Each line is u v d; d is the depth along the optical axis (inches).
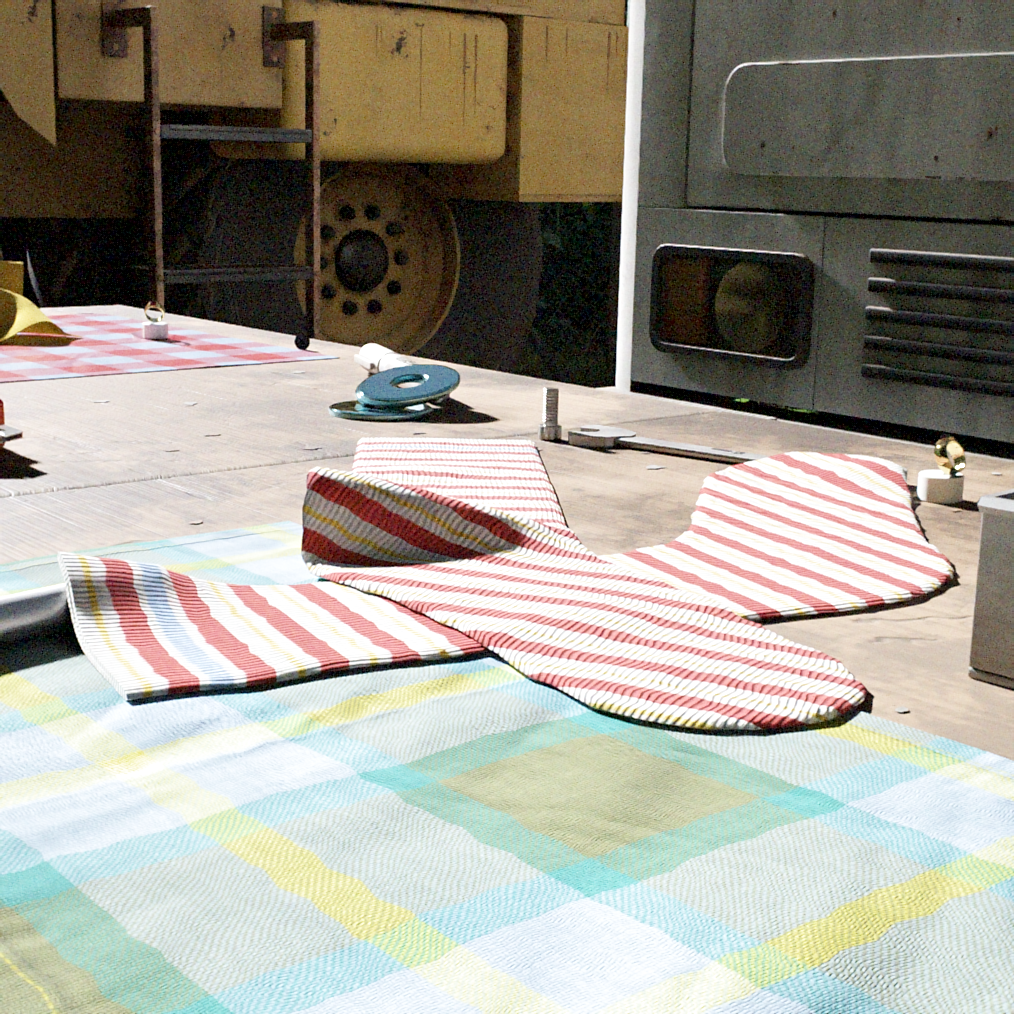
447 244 198.88
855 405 89.38
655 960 10.52
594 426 31.31
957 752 14.52
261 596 18.64
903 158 84.85
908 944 10.85
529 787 13.41
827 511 24.47
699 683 15.89
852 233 88.14
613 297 276.94
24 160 176.67
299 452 28.96
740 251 93.87
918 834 12.73
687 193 97.17
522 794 13.27
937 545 22.90
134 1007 9.86
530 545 20.98
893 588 20.02
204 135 140.50
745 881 11.75
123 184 184.80
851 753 14.43
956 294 82.98
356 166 189.72
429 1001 10.02
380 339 197.64
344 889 11.46
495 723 14.83
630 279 101.84
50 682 15.77
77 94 140.06
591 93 178.96
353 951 10.62
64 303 199.70
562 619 17.68
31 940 10.68
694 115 95.98
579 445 30.29
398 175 193.84
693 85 95.76
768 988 10.22
